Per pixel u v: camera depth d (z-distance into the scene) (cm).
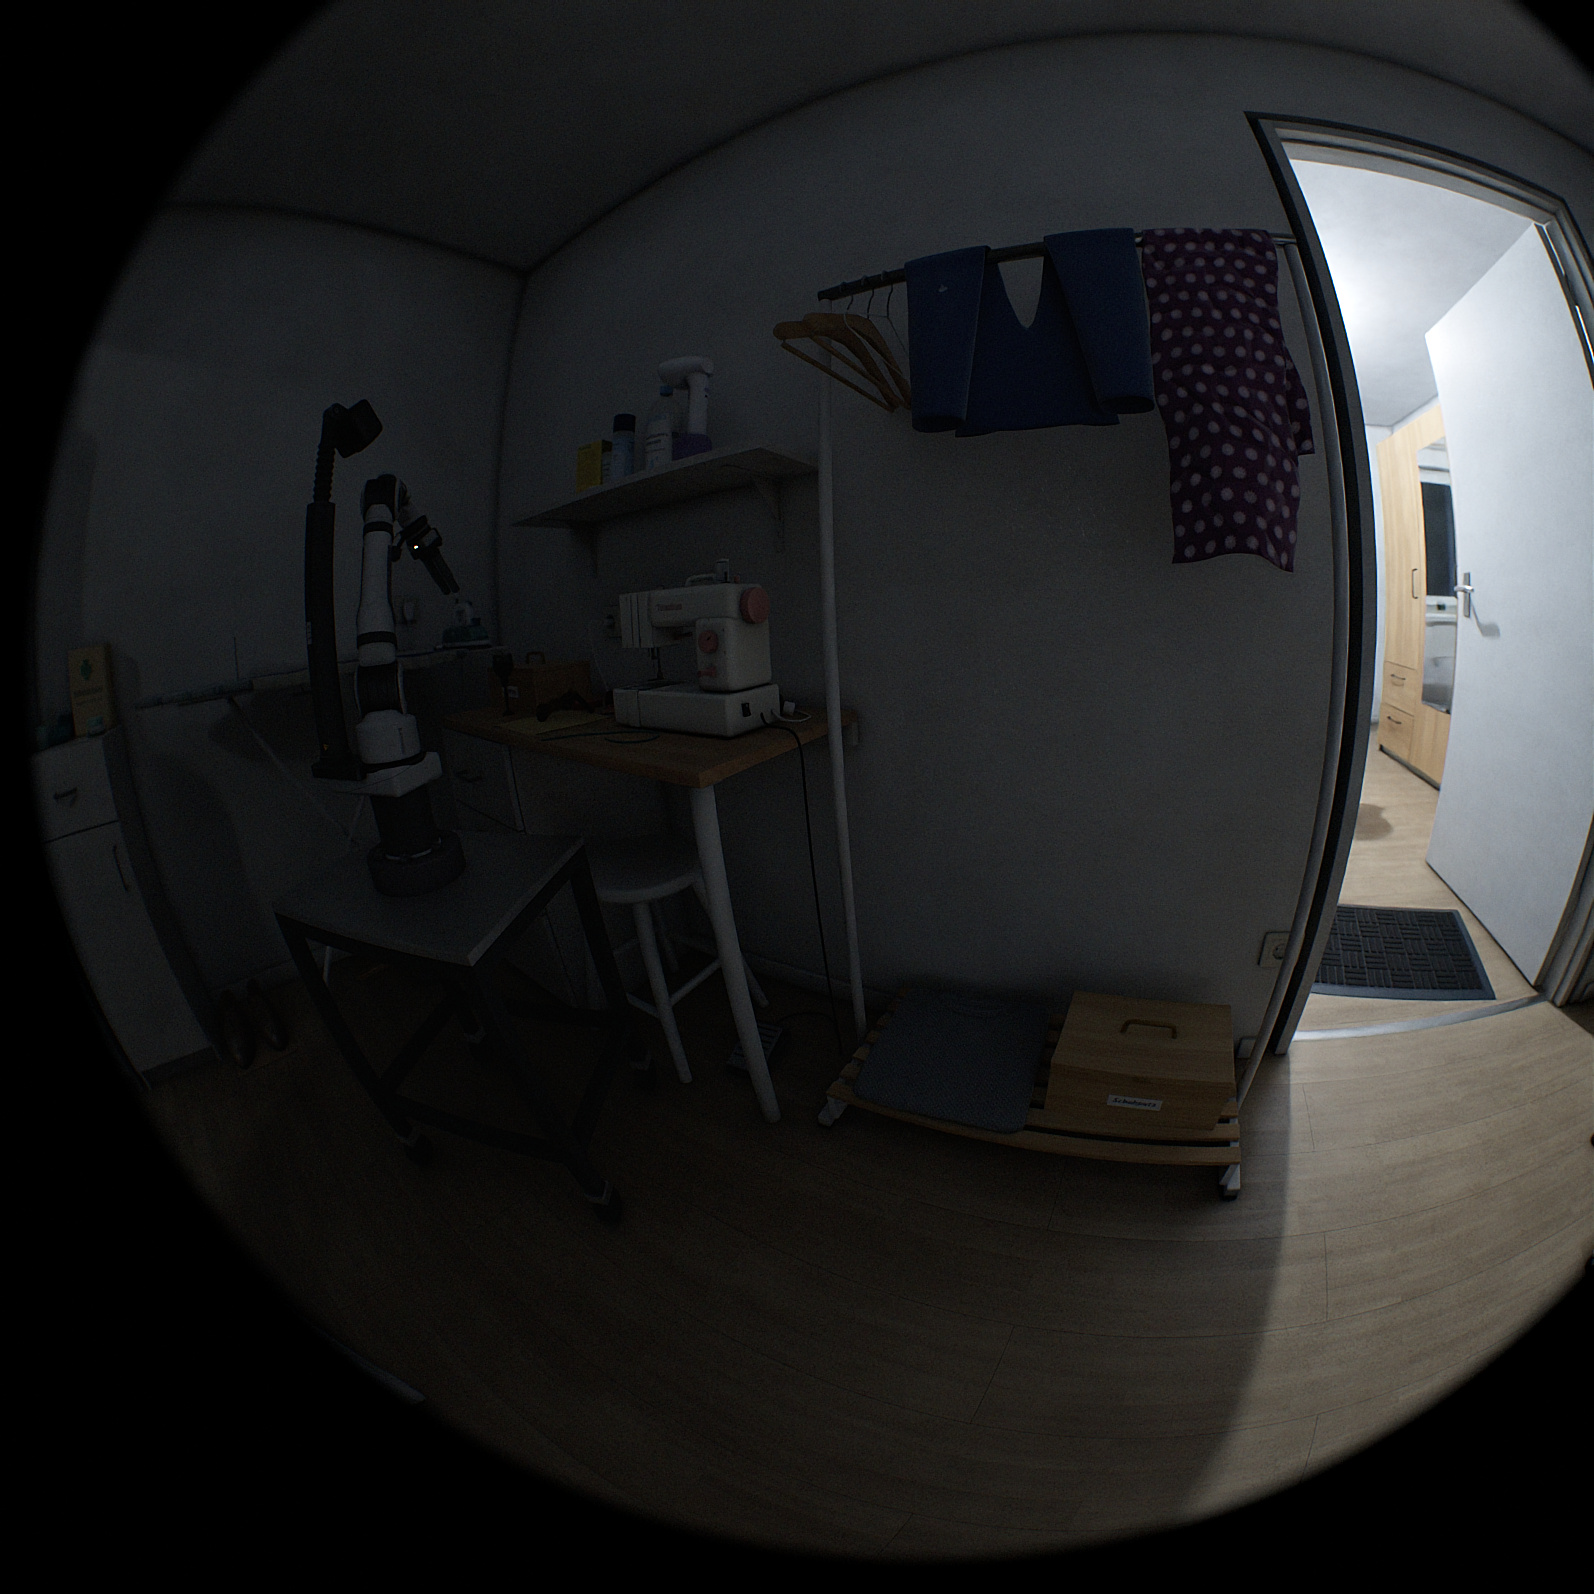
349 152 39.0
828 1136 77.8
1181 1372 21.8
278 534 79.0
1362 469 69.4
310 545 43.8
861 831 112.6
